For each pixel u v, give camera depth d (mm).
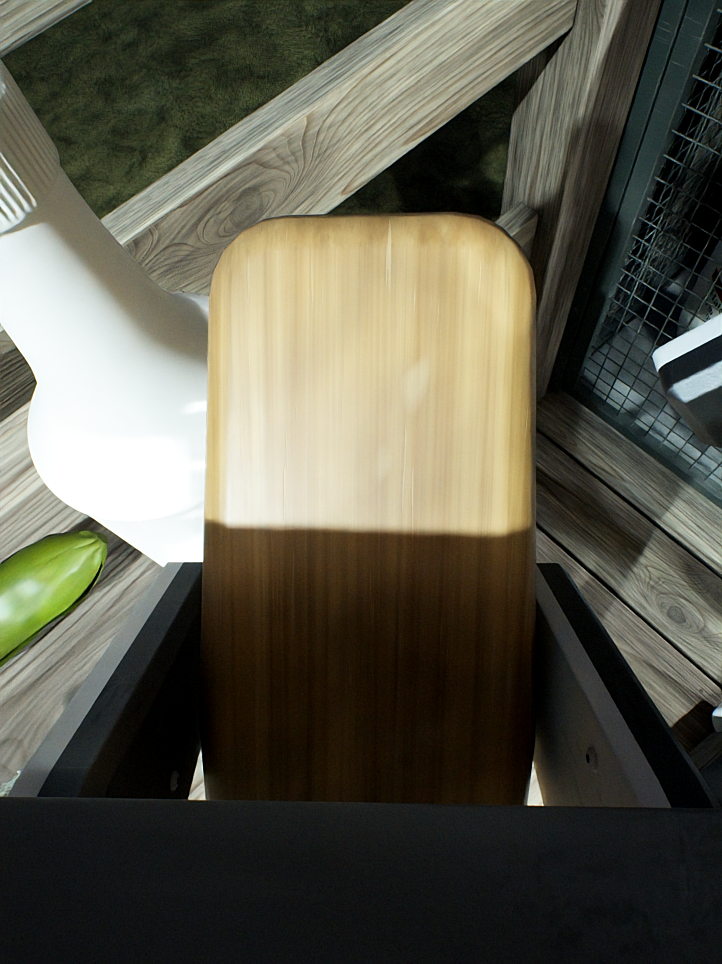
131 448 163
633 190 754
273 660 89
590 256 886
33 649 284
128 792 70
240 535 86
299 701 89
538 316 900
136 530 184
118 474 166
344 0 1815
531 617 87
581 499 1111
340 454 83
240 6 1872
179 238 429
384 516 84
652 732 69
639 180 738
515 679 86
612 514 1093
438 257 78
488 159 1488
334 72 441
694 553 1051
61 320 132
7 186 107
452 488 82
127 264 142
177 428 163
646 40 602
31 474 322
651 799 60
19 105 106
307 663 88
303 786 91
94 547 265
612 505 1099
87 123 1745
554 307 918
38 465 181
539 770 95
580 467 1135
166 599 98
